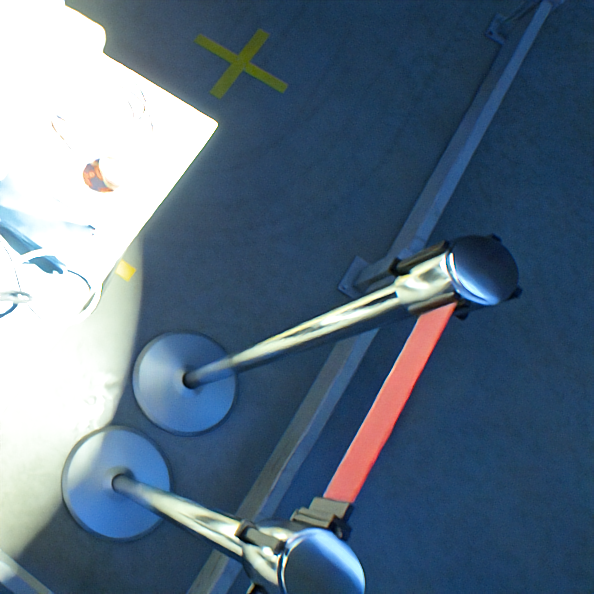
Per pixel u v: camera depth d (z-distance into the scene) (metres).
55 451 1.408
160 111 0.666
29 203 0.588
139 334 1.502
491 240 0.488
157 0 1.869
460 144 1.516
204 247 1.581
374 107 1.733
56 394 1.453
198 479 1.385
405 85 1.761
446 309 0.494
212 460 1.399
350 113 1.726
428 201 1.464
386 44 1.814
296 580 0.402
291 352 0.839
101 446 1.383
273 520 0.475
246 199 1.629
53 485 1.382
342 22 1.843
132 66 1.780
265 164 1.666
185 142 0.655
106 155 0.597
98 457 1.371
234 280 1.550
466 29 1.837
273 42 1.813
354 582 0.401
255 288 1.542
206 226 1.601
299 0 1.872
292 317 1.516
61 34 0.210
